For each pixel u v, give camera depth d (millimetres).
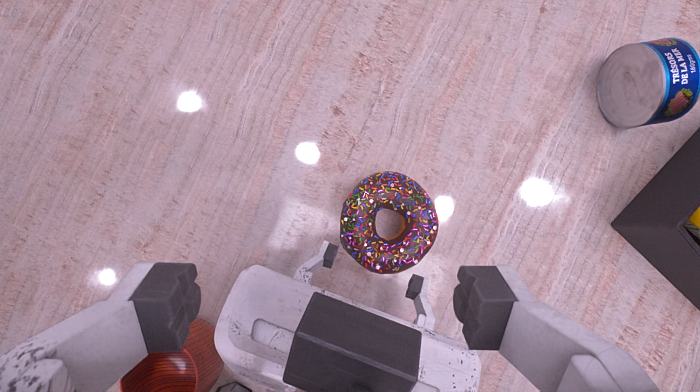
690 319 398
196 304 104
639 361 394
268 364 243
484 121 412
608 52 421
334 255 318
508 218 404
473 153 409
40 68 409
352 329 193
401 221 382
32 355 70
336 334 188
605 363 74
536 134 412
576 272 400
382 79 414
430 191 405
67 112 406
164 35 415
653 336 396
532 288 398
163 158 403
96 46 412
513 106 414
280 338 266
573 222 404
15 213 396
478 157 409
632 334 396
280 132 408
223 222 399
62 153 402
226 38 415
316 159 406
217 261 395
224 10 418
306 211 401
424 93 414
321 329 188
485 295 93
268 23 418
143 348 91
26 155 401
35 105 406
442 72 416
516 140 411
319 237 399
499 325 95
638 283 400
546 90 416
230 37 416
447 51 418
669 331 397
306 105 411
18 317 387
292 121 409
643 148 412
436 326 393
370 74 415
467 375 266
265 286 284
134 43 413
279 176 404
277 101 410
